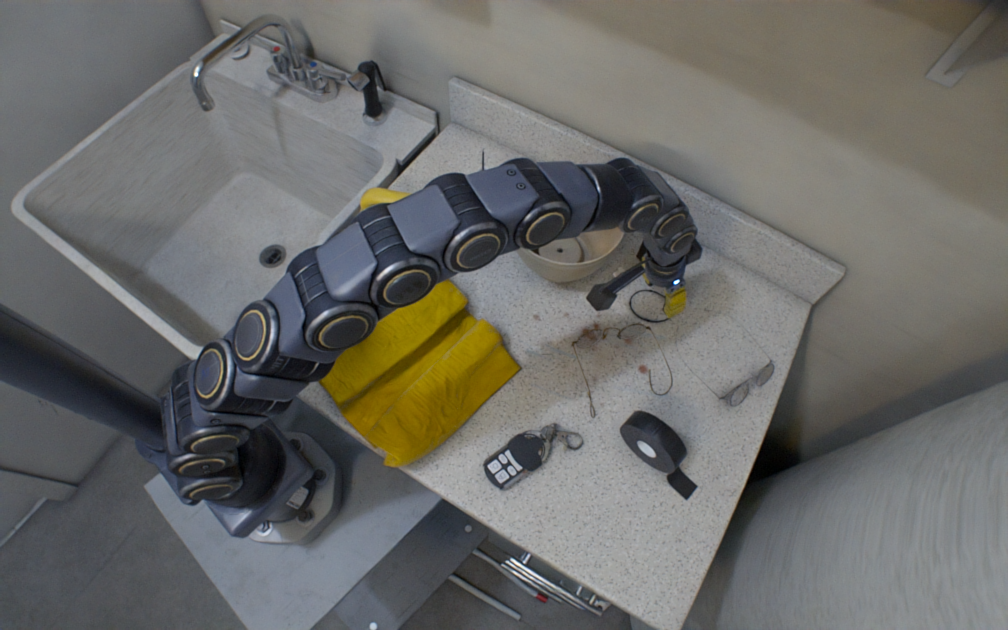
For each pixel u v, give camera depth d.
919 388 0.811
